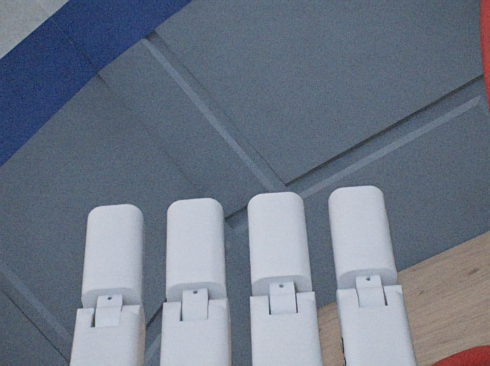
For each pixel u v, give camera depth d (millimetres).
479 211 884
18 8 926
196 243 282
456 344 769
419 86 845
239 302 966
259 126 926
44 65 921
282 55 879
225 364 252
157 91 949
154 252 925
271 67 890
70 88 931
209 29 893
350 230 282
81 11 935
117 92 968
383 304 267
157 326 902
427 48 824
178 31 907
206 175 978
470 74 821
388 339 253
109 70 958
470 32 803
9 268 825
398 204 912
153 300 905
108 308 271
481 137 847
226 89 919
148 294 903
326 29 850
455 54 817
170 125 964
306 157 924
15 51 906
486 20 582
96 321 268
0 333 798
